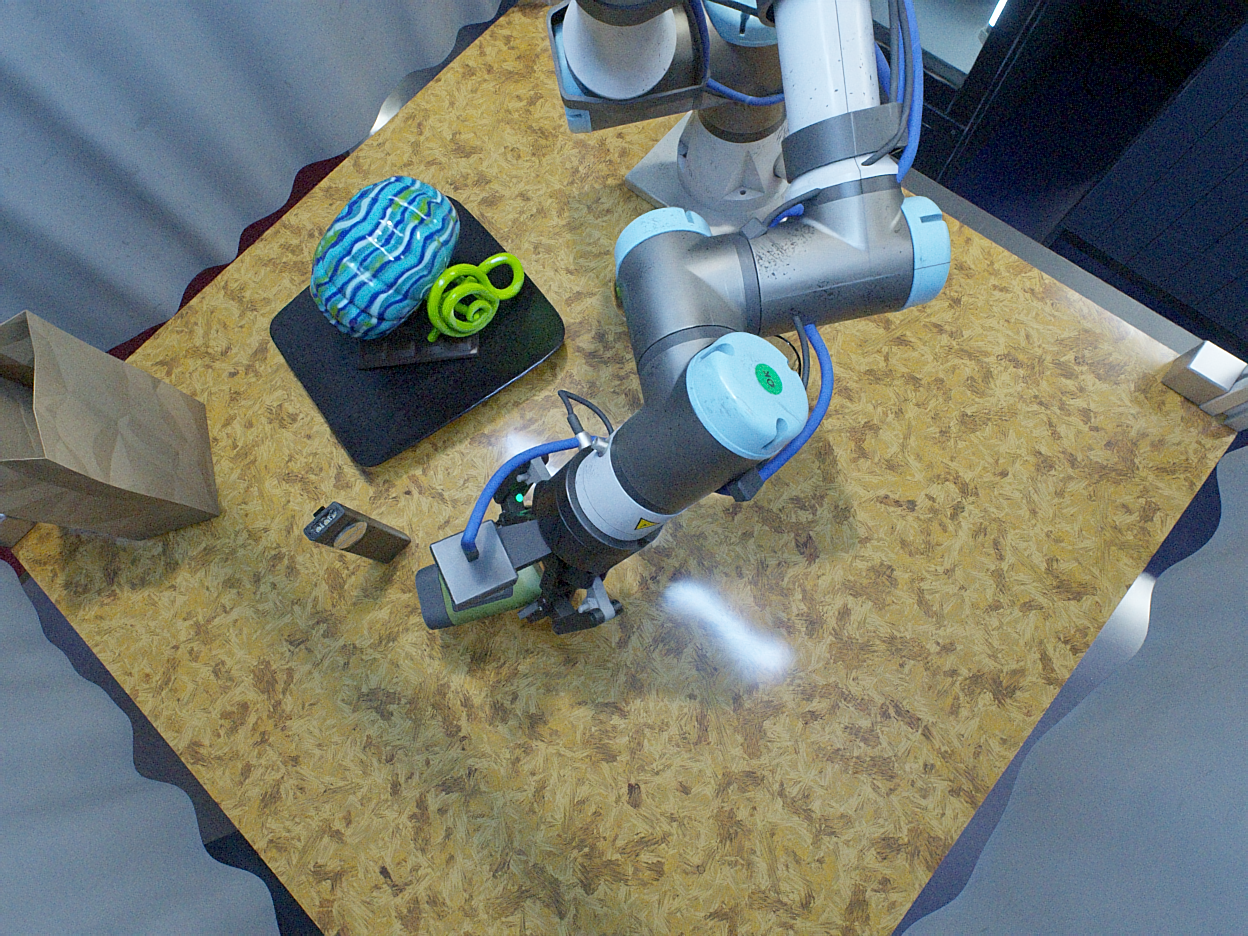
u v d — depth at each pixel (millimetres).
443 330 642
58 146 570
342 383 686
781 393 314
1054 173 1518
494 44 813
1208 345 600
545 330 668
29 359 541
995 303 666
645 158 728
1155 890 372
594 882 549
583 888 548
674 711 582
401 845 568
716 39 531
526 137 769
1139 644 1227
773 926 531
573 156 757
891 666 578
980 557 598
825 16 330
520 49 807
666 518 377
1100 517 600
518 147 766
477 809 572
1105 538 594
